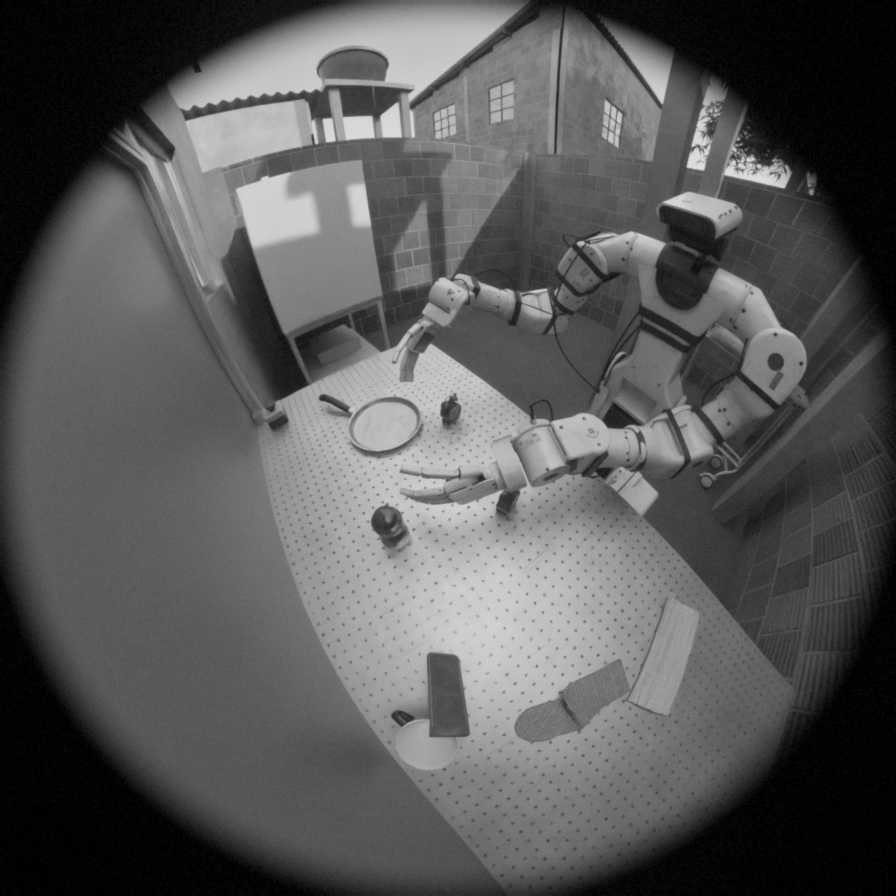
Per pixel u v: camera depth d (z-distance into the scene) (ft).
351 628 1.417
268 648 0.834
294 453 2.358
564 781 0.675
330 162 4.125
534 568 1.623
